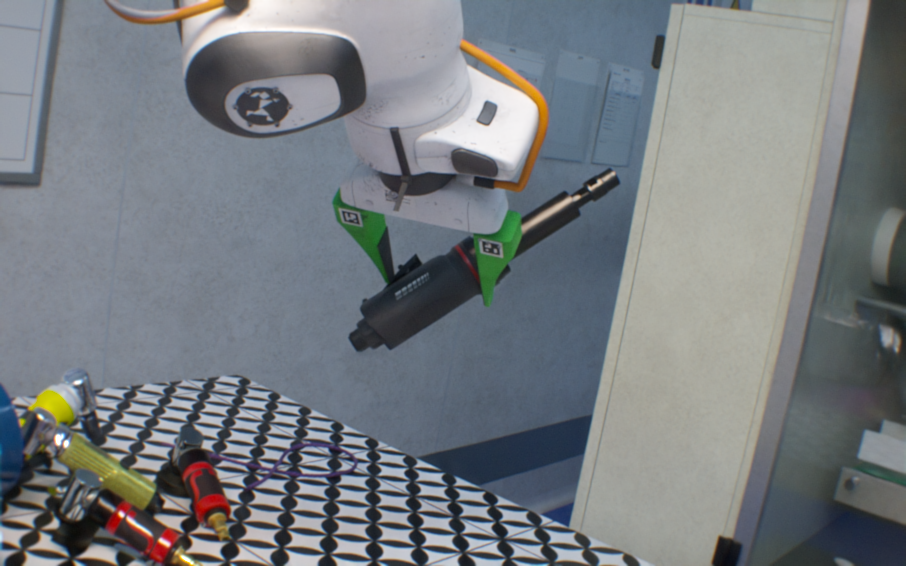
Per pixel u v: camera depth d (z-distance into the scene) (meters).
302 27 0.617
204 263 2.248
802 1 1.330
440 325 2.935
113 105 1.978
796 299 1.327
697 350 1.444
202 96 0.635
